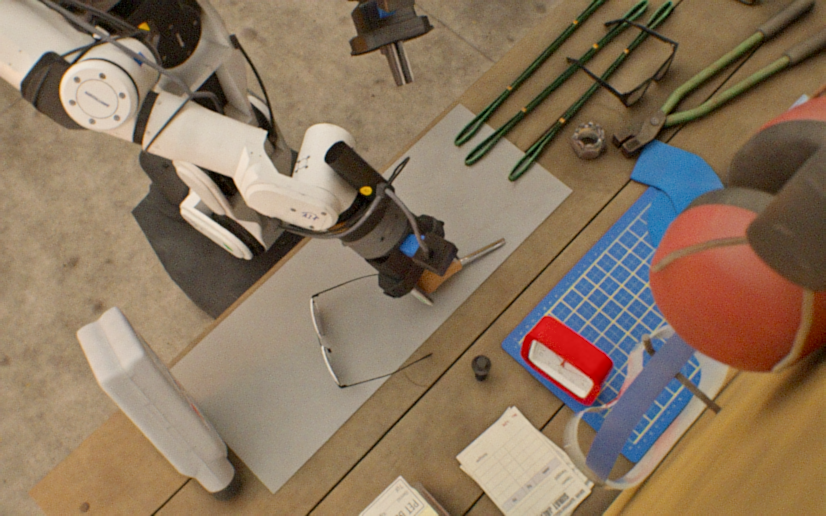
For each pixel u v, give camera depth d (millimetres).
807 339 321
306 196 934
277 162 1621
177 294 2117
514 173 1247
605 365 1009
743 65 1306
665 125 1253
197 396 1133
